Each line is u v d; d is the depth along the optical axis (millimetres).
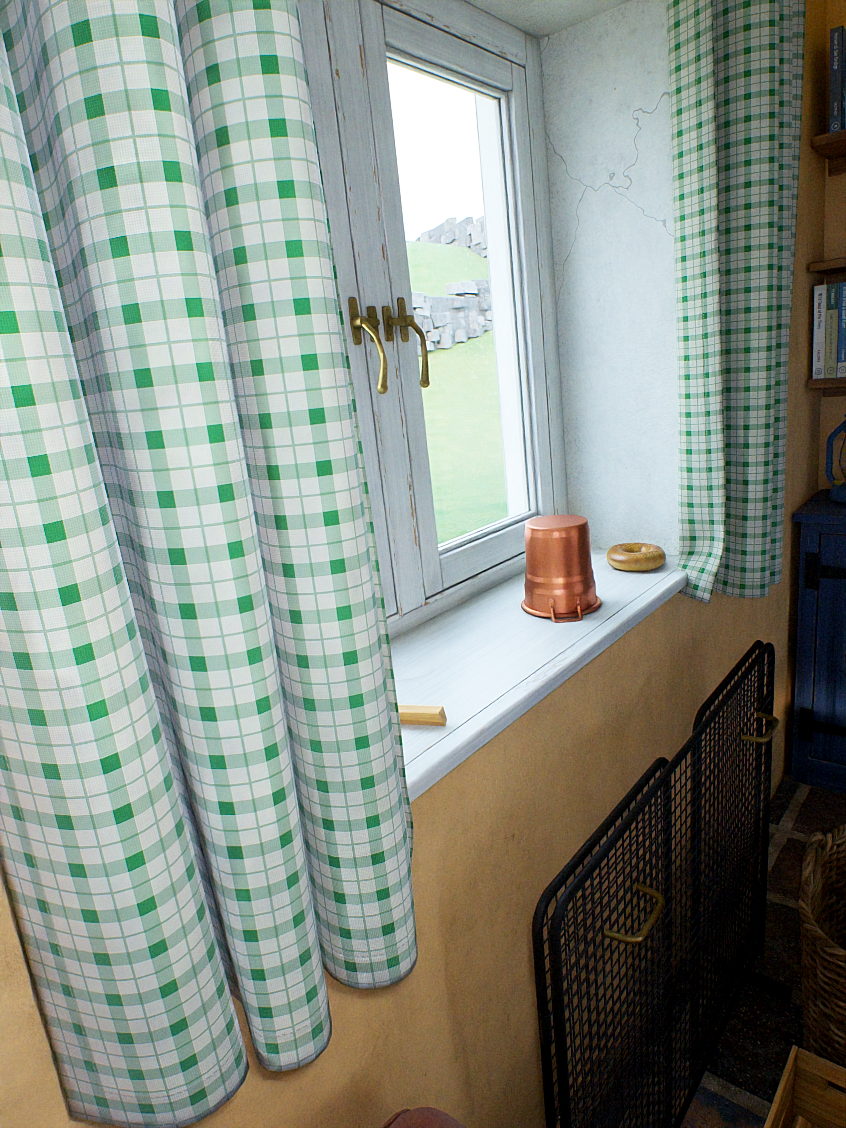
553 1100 772
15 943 435
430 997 785
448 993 812
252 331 395
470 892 829
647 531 1345
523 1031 963
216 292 350
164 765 381
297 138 371
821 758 1964
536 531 1056
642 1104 969
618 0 1109
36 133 366
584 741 1024
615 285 1258
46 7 308
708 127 1012
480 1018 872
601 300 1282
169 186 320
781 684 1937
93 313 351
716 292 1064
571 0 1095
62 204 359
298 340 393
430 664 950
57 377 310
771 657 1274
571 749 994
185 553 363
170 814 385
